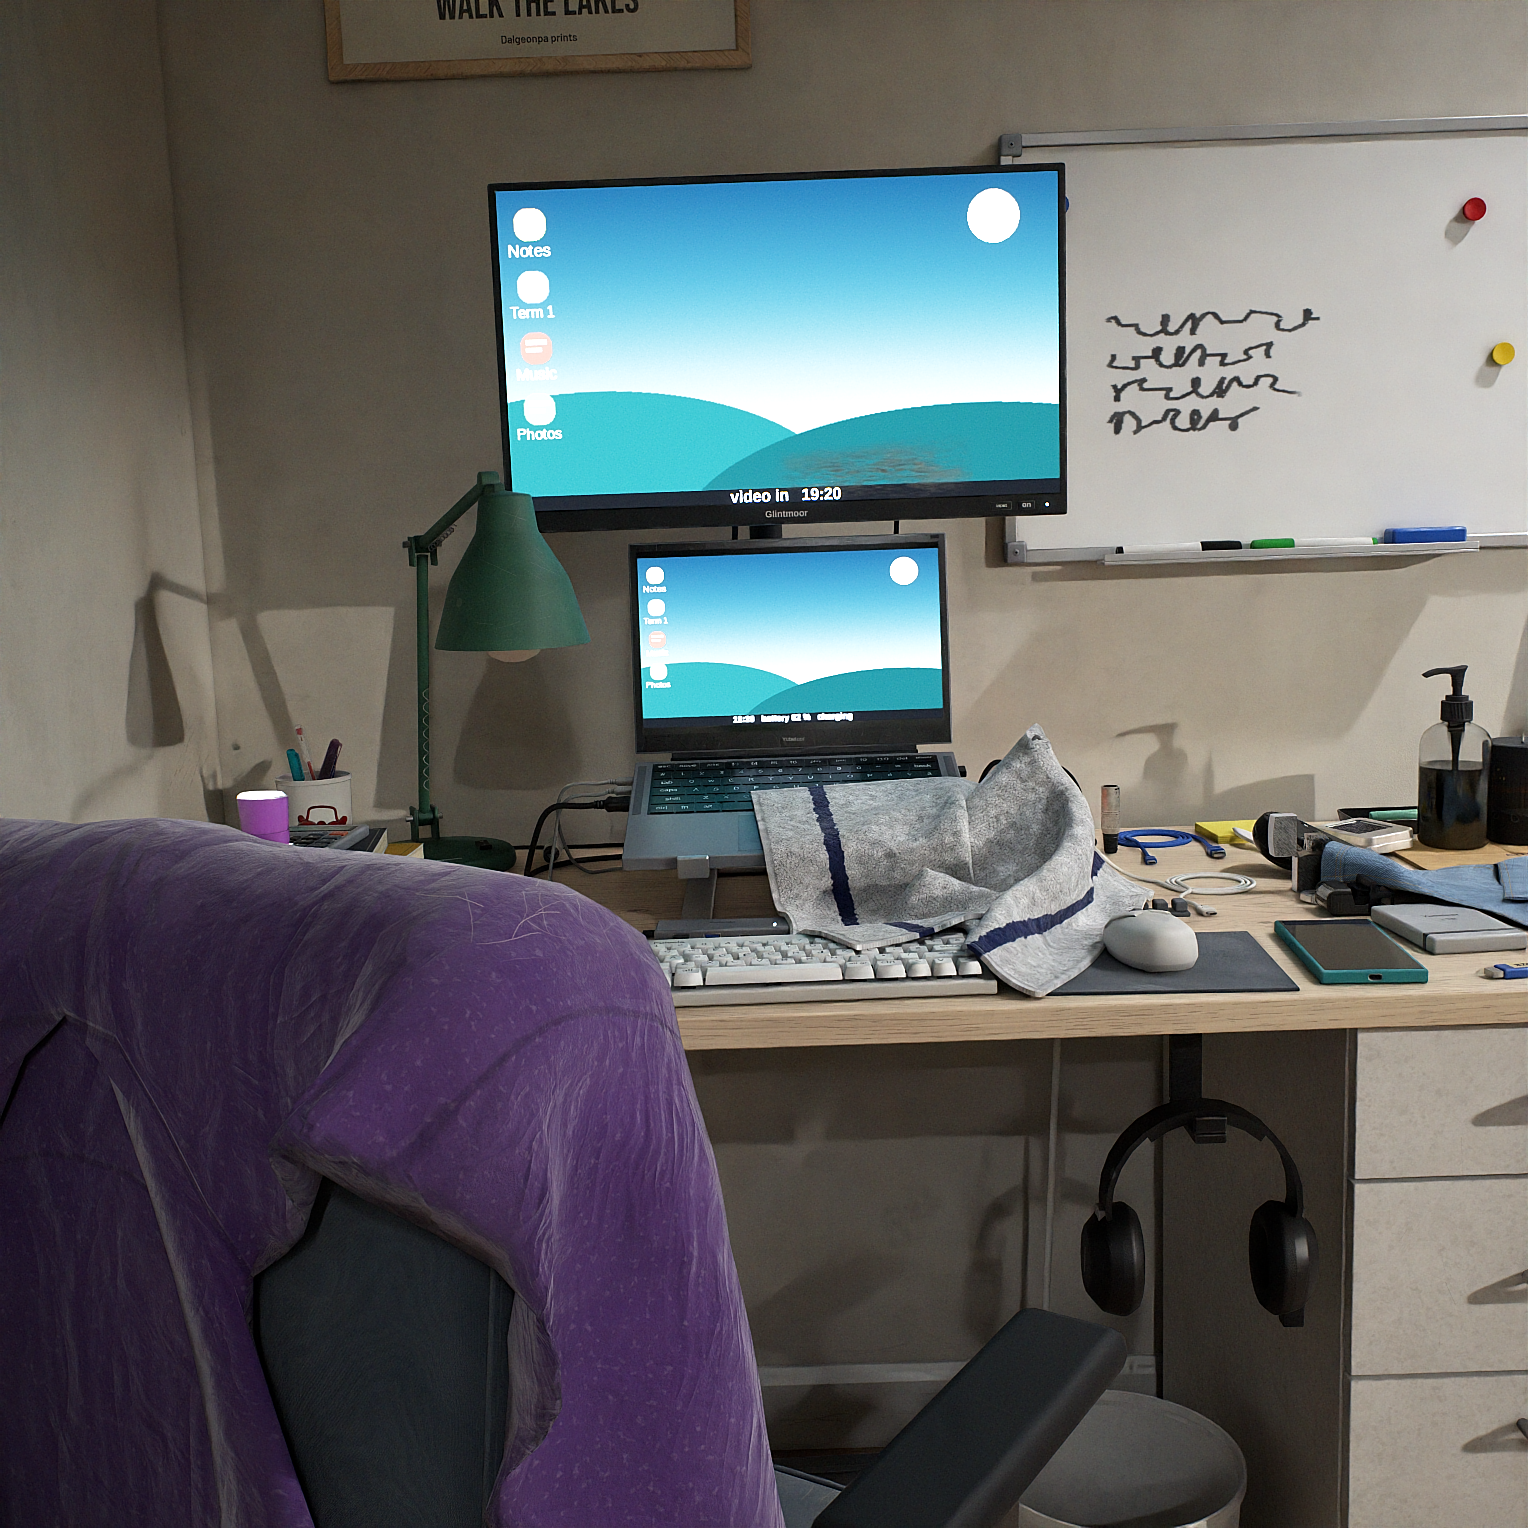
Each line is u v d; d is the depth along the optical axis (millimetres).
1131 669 1909
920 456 1641
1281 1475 1516
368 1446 632
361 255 1842
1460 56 1809
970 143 1824
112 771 1609
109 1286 688
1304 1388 1440
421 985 566
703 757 1700
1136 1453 1616
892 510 1650
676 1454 608
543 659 1908
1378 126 1805
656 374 1629
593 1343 612
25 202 1459
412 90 1816
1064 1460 1624
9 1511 730
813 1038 1259
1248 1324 1607
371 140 1824
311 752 1925
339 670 1910
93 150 1614
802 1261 2015
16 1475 726
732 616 1698
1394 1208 1306
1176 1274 1896
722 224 1607
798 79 1814
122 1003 659
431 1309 620
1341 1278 1335
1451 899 1449
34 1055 703
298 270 1845
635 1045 613
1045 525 1873
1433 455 1860
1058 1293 2021
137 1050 655
